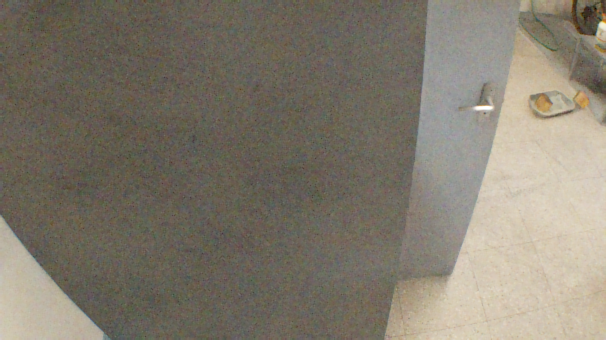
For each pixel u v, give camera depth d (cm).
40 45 25.1
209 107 30.1
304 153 33.5
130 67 27.3
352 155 33.8
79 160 33.1
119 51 26.3
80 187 35.4
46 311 44.9
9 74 26.3
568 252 187.8
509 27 102.3
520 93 292.8
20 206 37.2
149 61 27.1
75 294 50.0
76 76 27.3
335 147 33.2
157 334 57.9
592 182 220.0
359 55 27.5
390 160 34.3
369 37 26.6
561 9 404.4
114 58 26.6
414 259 180.0
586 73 311.5
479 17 101.1
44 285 45.7
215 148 32.9
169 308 51.6
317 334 57.6
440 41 107.4
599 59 330.9
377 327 56.9
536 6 405.8
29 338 39.8
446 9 100.4
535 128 261.7
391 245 42.7
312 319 54.0
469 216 159.6
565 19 400.3
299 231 40.4
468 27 103.6
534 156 242.1
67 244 41.7
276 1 24.6
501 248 197.0
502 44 106.4
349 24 25.9
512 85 301.2
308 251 42.8
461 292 182.8
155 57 26.9
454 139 131.9
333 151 33.5
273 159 33.9
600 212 202.5
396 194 37.2
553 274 180.4
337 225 40.0
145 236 40.6
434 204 154.3
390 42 26.8
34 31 24.2
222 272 45.3
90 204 37.1
